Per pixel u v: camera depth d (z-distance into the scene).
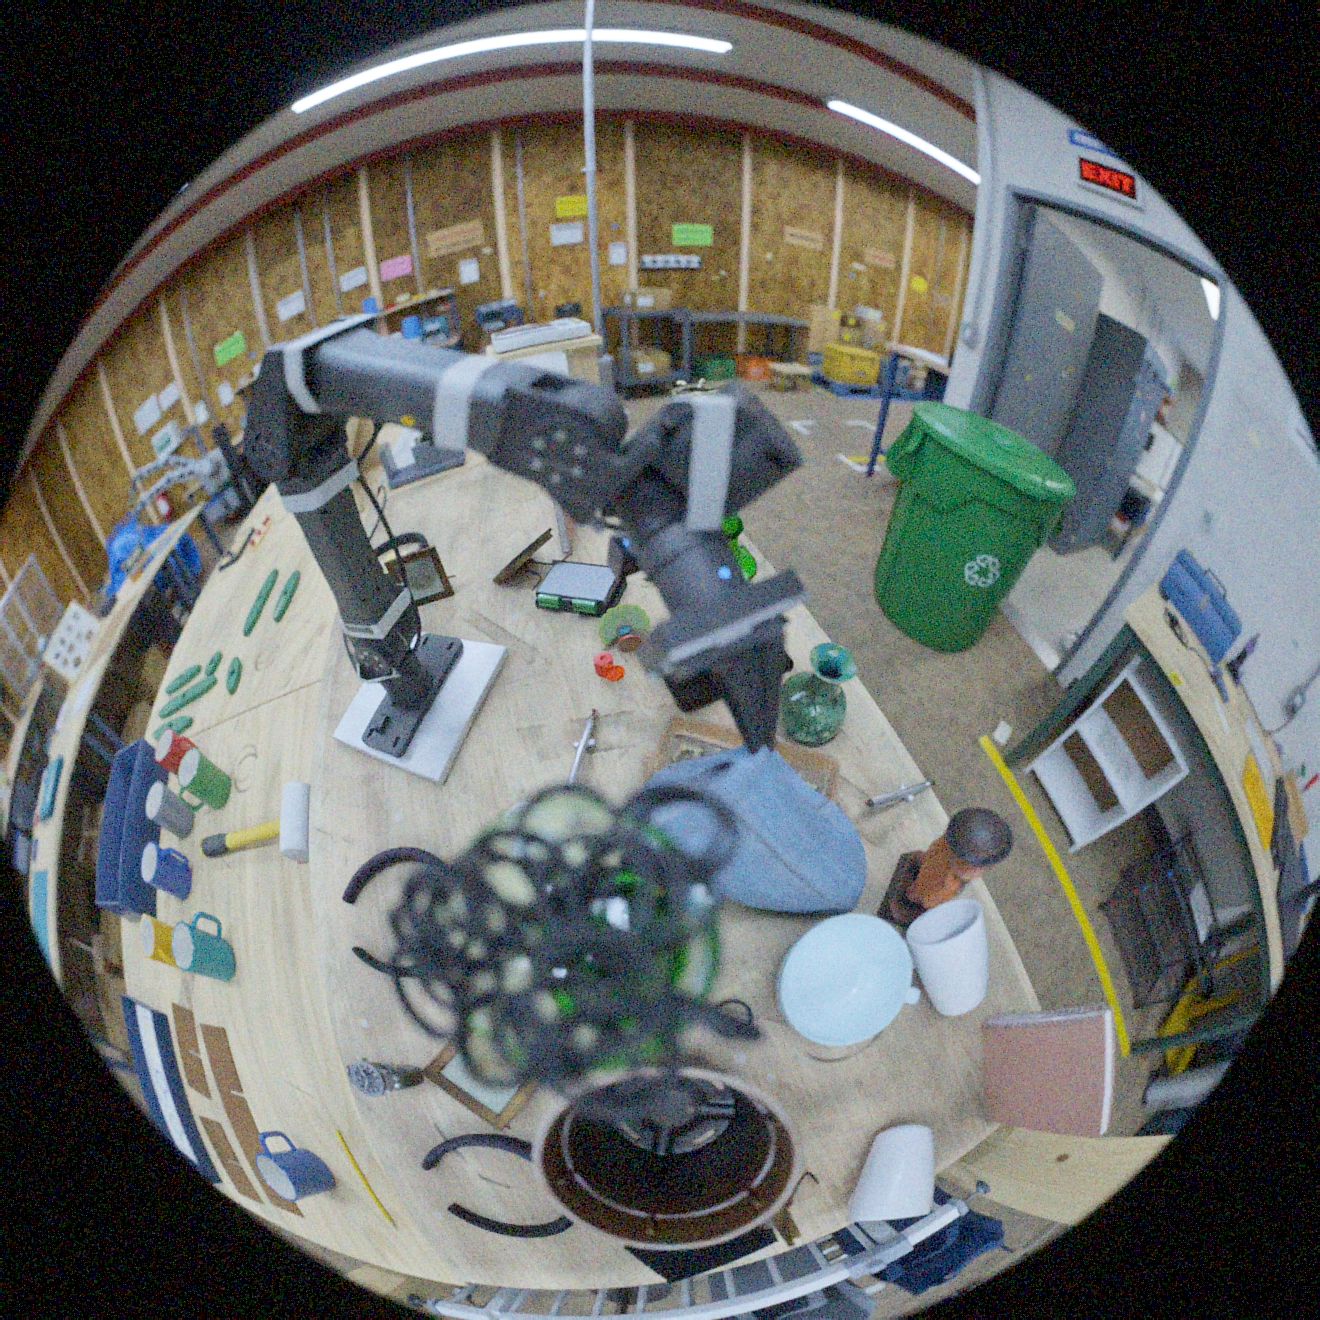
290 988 0.303
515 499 0.842
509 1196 0.170
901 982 0.284
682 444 0.224
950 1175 0.199
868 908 0.377
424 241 2.047
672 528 0.261
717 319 3.286
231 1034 0.216
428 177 1.477
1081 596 1.929
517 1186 0.182
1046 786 1.167
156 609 1.529
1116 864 0.964
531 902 0.129
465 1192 0.162
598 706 0.532
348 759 0.478
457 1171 0.181
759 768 0.296
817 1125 0.234
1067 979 0.760
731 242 2.963
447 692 0.528
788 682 0.495
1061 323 1.037
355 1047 0.256
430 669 0.538
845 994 0.319
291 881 0.398
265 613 0.732
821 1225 0.140
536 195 2.070
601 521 0.265
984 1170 0.147
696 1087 0.271
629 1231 0.102
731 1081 0.177
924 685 1.529
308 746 0.530
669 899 0.143
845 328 3.663
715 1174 0.174
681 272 3.167
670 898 0.143
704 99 1.134
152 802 0.345
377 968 0.307
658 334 3.533
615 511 0.292
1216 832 0.598
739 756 0.321
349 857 0.398
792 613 0.626
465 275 2.515
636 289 2.851
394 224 1.750
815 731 0.469
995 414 1.493
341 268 1.838
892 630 1.702
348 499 0.303
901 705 1.476
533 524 0.777
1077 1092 0.103
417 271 2.256
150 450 1.683
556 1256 0.113
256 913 0.355
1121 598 1.089
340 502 0.293
